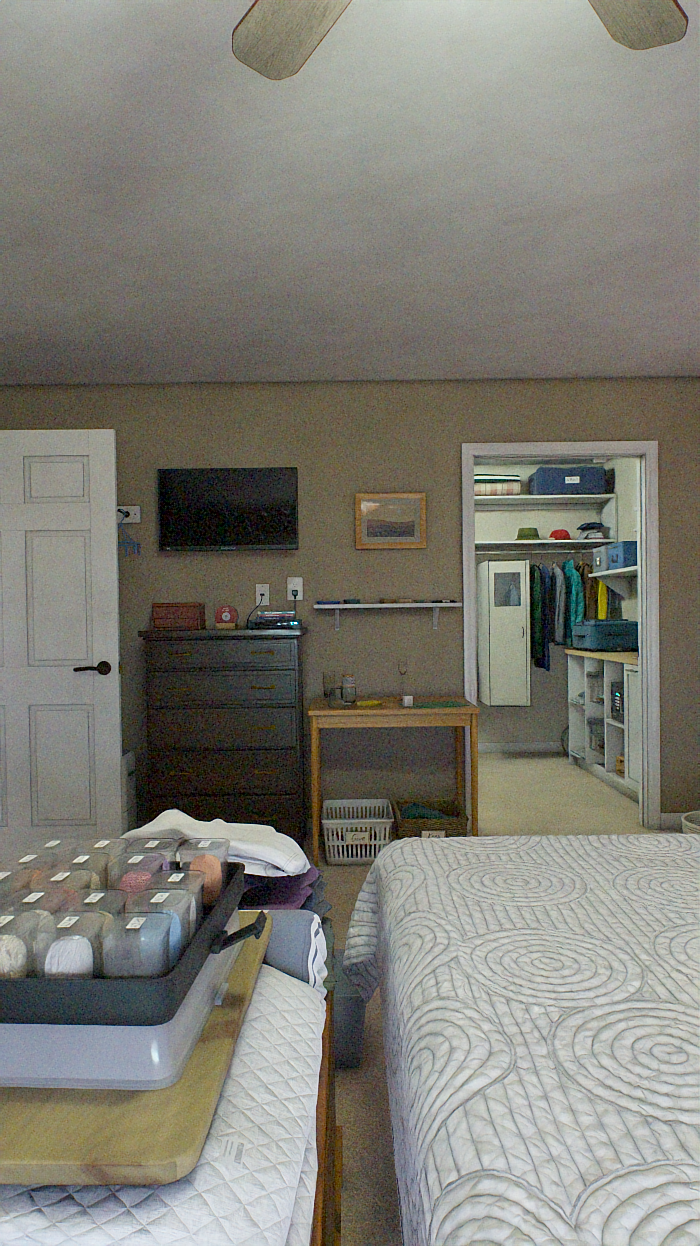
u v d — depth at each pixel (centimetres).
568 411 438.3
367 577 439.5
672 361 410.9
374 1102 196.7
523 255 287.2
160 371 415.6
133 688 440.1
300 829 398.5
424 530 437.1
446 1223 71.9
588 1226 68.2
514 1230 66.9
